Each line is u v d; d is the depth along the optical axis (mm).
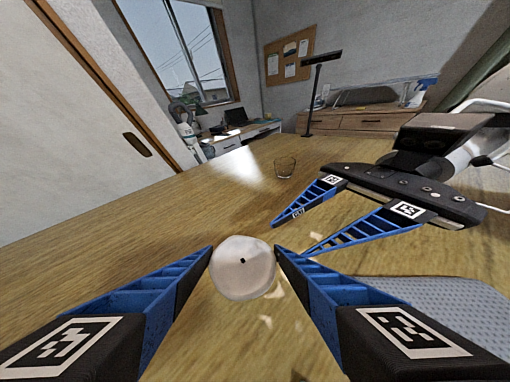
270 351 185
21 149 404
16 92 357
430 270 233
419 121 119
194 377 176
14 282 326
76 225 474
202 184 585
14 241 488
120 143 544
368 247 278
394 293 203
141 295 65
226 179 591
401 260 251
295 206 194
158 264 312
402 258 253
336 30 1099
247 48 1471
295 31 1249
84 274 317
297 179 514
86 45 382
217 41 1353
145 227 417
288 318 209
